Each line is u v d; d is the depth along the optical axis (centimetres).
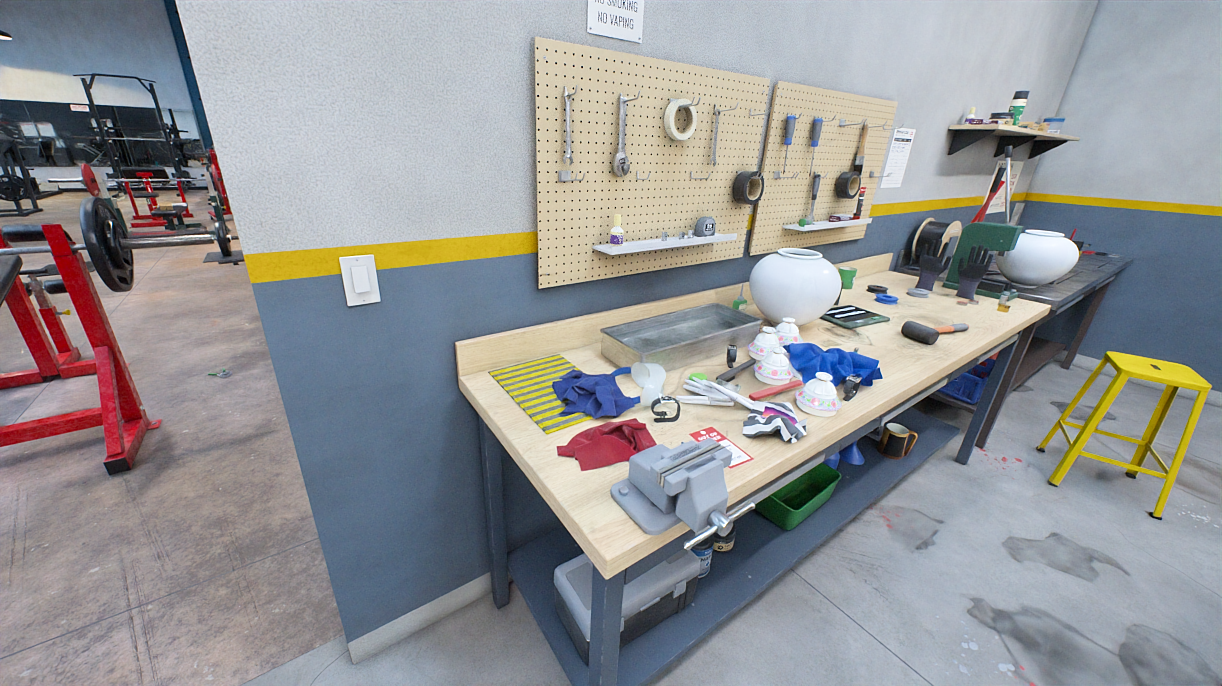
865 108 190.1
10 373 278.4
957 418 278.2
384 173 98.4
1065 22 290.4
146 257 580.1
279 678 132.7
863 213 218.2
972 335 164.4
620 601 85.1
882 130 203.4
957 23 214.6
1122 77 309.9
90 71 1135.2
